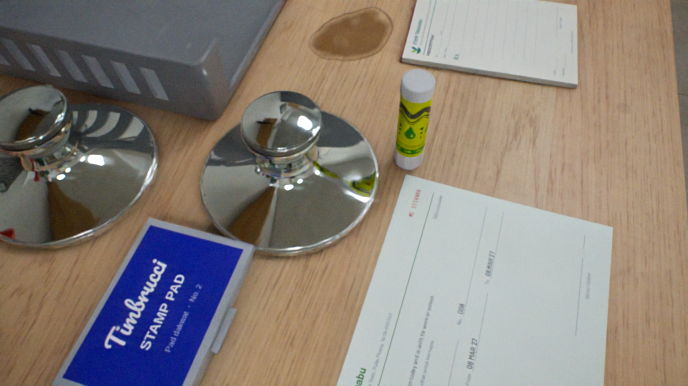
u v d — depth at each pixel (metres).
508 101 0.419
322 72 0.439
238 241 0.332
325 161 0.361
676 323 0.317
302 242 0.340
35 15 0.477
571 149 0.392
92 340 0.297
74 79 0.411
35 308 0.325
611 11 0.481
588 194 0.369
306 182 0.350
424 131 0.349
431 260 0.341
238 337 0.314
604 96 0.422
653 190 0.371
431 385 0.298
